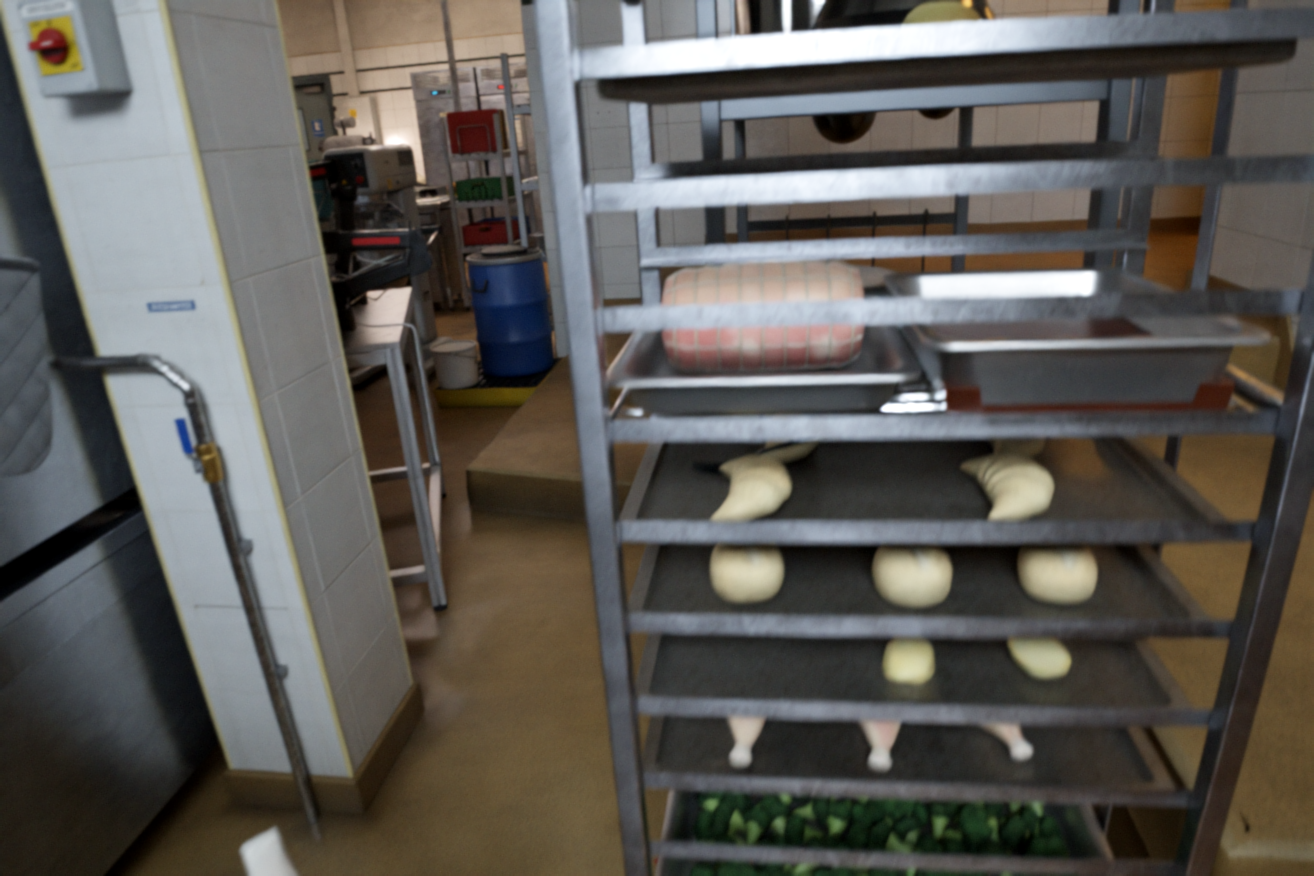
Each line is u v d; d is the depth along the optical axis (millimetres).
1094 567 774
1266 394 760
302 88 9657
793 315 641
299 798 1675
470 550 2737
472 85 8465
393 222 4361
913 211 4120
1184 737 1070
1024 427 649
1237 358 2316
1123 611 764
